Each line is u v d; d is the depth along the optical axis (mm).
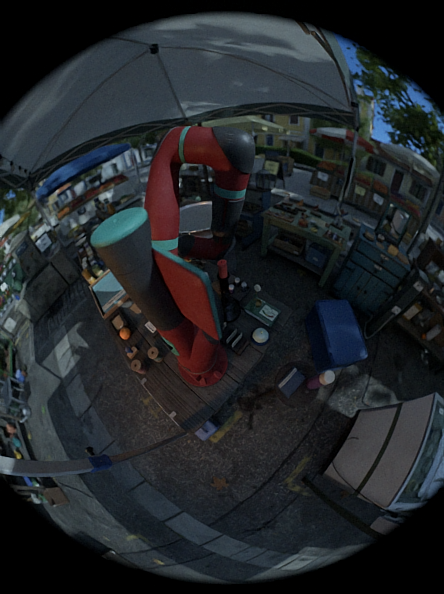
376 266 1098
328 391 1141
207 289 171
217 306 395
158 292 233
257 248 2330
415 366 1000
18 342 1483
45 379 1181
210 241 611
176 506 561
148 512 454
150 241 184
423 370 920
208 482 753
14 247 1119
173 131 234
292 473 743
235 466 847
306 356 1369
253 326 733
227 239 531
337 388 1140
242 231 2161
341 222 1410
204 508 567
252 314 747
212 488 714
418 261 966
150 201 329
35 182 750
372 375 1125
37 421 756
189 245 596
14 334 1578
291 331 1536
